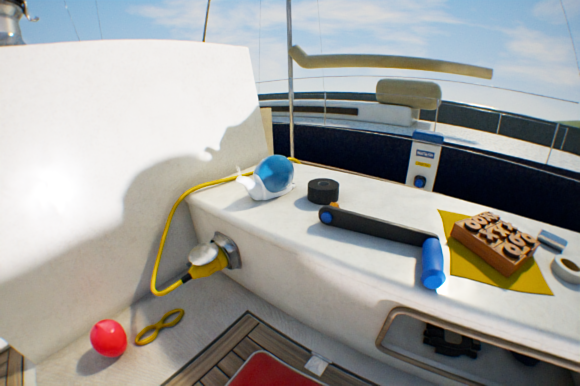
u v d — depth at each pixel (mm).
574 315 159
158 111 470
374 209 480
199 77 532
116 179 426
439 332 367
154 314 485
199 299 547
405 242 357
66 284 349
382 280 296
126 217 465
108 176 408
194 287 586
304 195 555
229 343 433
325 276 378
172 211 554
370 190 574
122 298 480
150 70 418
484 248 292
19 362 266
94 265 408
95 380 294
